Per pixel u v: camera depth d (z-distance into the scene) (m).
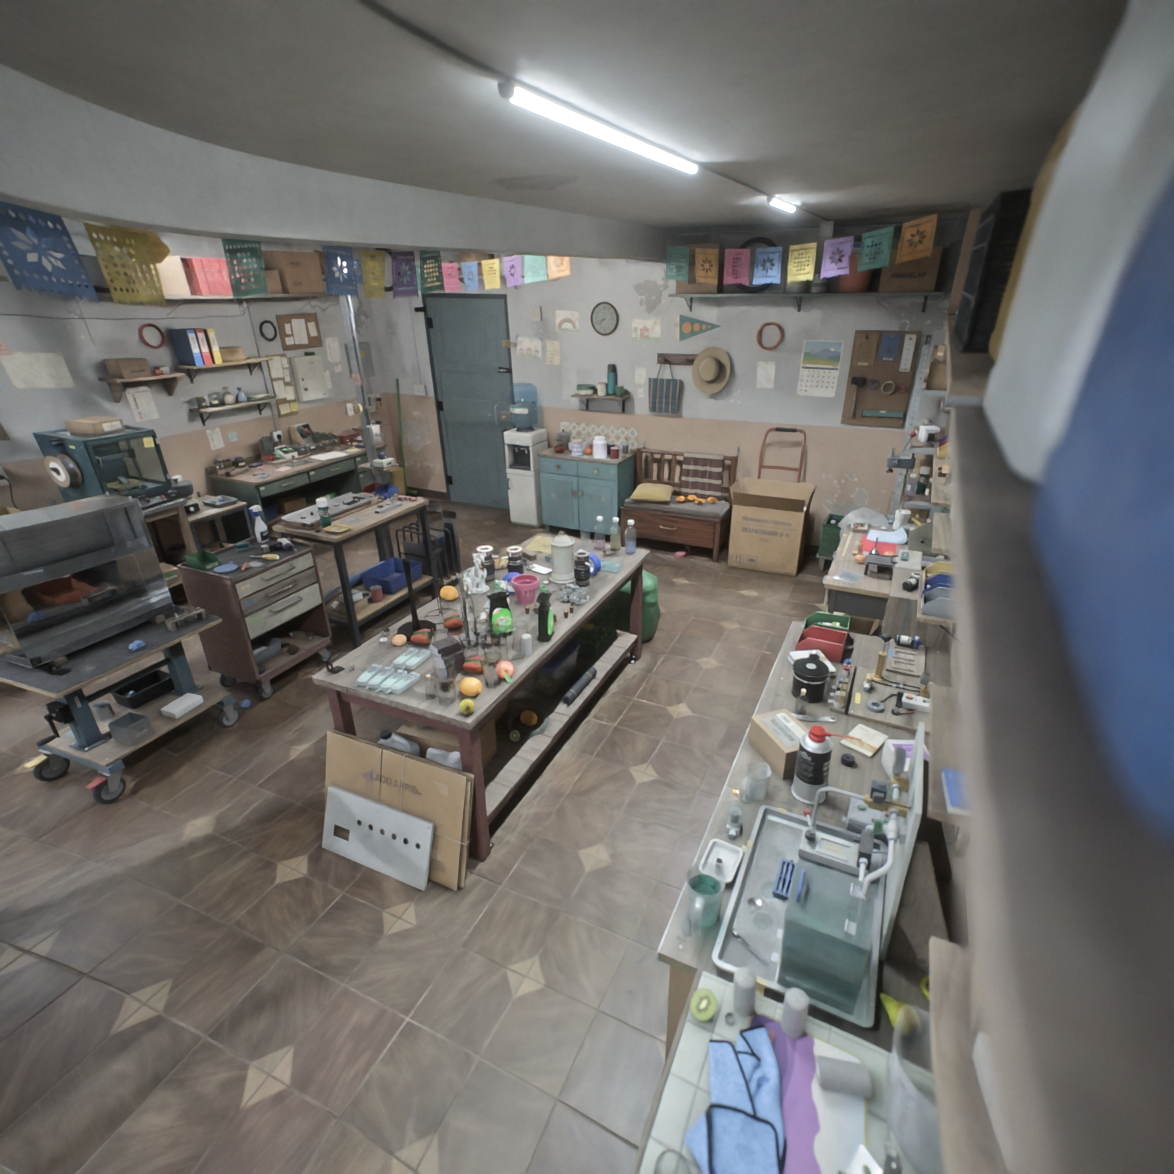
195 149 2.019
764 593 5.197
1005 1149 0.131
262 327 5.766
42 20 1.363
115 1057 2.227
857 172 2.561
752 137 1.859
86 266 4.634
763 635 4.585
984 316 1.180
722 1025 1.377
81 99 1.814
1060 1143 0.121
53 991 2.433
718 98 1.450
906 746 2.118
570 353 6.121
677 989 1.622
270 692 3.960
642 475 6.293
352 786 2.851
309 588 4.034
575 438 6.435
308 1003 2.308
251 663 3.777
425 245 2.915
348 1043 2.189
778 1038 1.353
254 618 3.723
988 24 1.200
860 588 3.405
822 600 5.077
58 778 3.372
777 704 2.487
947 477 3.323
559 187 2.847
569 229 3.987
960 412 0.702
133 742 3.240
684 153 2.081
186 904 2.681
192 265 4.920
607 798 3.161
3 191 1.705
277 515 6.024
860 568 3.637
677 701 3.873
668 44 1.124
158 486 4.697
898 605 2.923
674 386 5.767
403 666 2.796
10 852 2.982
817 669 2.468
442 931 2.542
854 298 4.987
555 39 1.097
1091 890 0.162
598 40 1.101
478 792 2.678
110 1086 2.166
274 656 4.070
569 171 2.413
